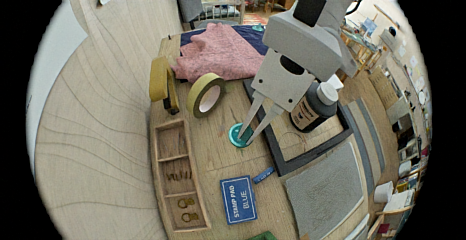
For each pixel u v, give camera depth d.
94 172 0.090
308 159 0.247
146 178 0.220
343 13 0.071
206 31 0.456
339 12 0.071
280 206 0.222
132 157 0.195
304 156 0.251
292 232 0.190
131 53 0.231
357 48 2.046
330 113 0.206
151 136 0.283
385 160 0.872
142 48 0.293
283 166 0.242
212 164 0.262
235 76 0.340
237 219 0.202
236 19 1.447
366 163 0.911
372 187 0.748
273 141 0.266
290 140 0.288
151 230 0.152
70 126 0.063
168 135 0.281
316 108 0.212
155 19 0.391
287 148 0.279
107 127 0.141
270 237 0.163
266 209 0.221
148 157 0.258
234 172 0.256
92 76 0.107
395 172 0.708
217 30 0.466
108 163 0.125
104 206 0.082
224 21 1.213
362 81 1.595
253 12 2.386
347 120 0.293
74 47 0.051
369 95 1.442
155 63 0.237
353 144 0.279
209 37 0.438
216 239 0.189
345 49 0.070
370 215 0.559
